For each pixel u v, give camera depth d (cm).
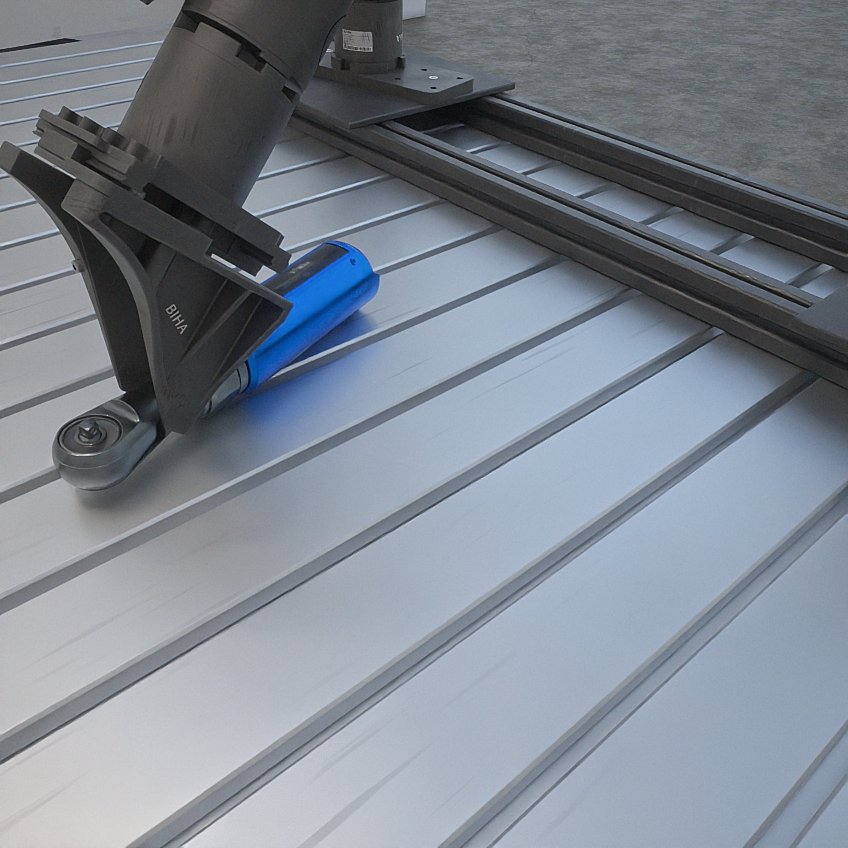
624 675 30.3
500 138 75.5
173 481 37.8
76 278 52.5
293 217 60.7
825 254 56.8
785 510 37.5
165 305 33.8
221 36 31.5
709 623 33.8
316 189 65.0
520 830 25.7
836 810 26.5
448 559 34.5
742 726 28.7
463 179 61.4
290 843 25.1
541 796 26.7
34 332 47.6
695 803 26.5
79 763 27.0
